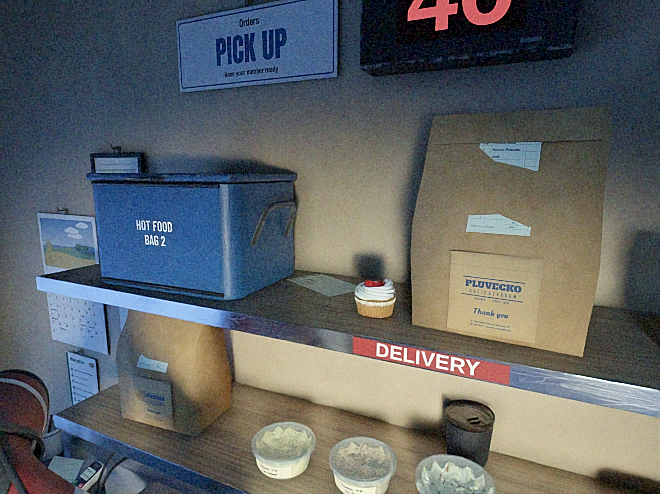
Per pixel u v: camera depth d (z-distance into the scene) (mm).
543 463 786
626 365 485
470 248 552
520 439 798
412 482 737
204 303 703
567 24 604
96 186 782
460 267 555
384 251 855
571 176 508
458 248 559
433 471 686
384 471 731
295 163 912
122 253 784
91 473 1192
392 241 845
